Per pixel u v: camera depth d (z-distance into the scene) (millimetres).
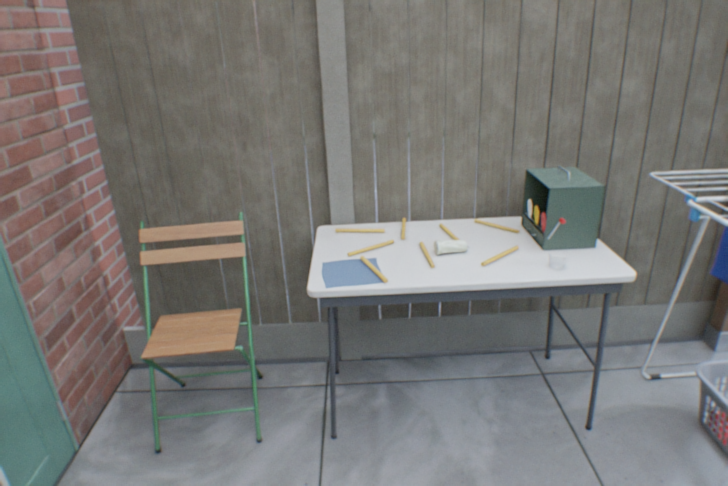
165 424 2057
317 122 2006
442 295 1636
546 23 1866
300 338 2411
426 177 2104
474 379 2243
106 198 2282
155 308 2340
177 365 2482
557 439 1887
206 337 1853
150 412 2128
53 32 1893
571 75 1944
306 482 1762
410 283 1613
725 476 1668
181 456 1893
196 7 1826
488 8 1843
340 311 2313
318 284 1635
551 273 1631
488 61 1920
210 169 2076
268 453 1894
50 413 1780
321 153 2057
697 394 2060
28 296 1698
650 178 2118
